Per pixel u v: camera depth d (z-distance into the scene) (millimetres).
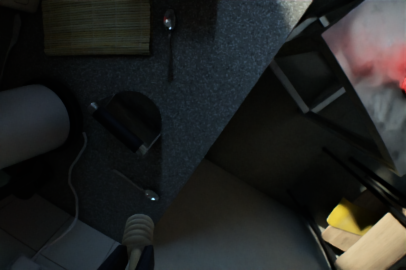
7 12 393
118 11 370
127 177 497
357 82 450
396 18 395
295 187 1466
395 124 470
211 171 1335
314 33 494
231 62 389
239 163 1446
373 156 620
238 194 1269
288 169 1425
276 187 1481
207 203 1007
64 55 408
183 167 473
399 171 508
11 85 449
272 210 1337
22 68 432
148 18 369
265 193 1505
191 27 375
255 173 1460
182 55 394
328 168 1394
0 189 344
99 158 488
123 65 410
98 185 515
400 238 669
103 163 491
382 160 564
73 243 498
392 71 432
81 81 430
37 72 432
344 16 409
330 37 426
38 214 504
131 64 408
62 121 407
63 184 527
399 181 1372
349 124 1281
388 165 554
